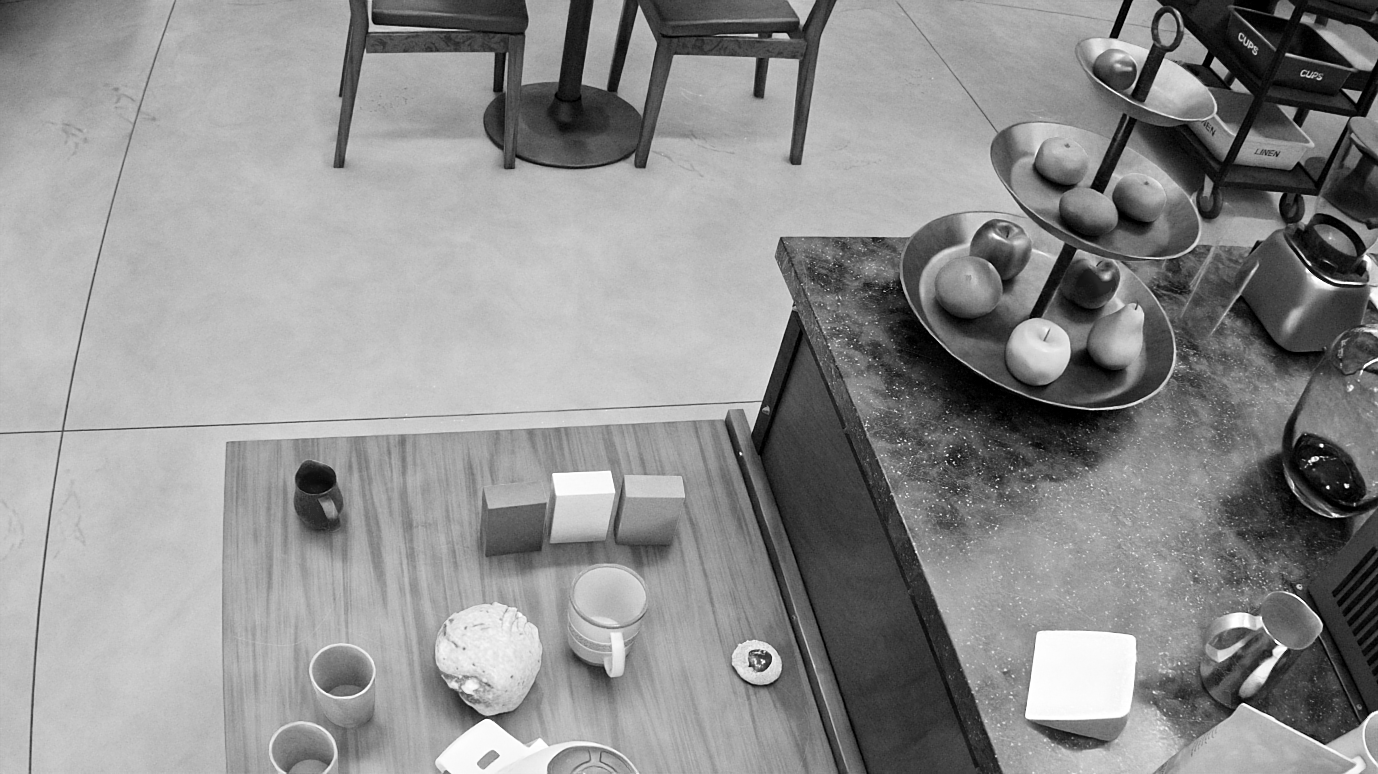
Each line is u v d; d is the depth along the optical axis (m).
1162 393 1.354
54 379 2.215
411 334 2.483
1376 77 3.029
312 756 1.197
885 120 3.446
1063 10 4.404
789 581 1.475
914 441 1.227
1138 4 4.674
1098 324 1.281
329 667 1.243
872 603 1.278
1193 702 1.028
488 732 0.952
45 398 2.174
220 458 2.157
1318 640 1.104
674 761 1.289
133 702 1.749
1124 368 1.304
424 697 1.295
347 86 2.690
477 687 1.236
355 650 1.230
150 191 2.697
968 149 3.412
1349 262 1.383
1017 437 1.257
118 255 2.514
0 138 2.775
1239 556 1.178
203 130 2.909
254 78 3.121
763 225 2.955
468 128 3.071
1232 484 1.259
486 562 1.448
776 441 1.563
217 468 2.138
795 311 1.459
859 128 3.384
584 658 1.356
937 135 3.438
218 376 2.305
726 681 1.379
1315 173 3.812
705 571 1.493
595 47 3.490
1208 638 0.999
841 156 3.254
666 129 3.208
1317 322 1.414
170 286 2.469
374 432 2.272
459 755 0.931
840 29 3.854
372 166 2.890
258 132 2.933
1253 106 3.052
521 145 3.016
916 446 1.222
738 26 2.811
